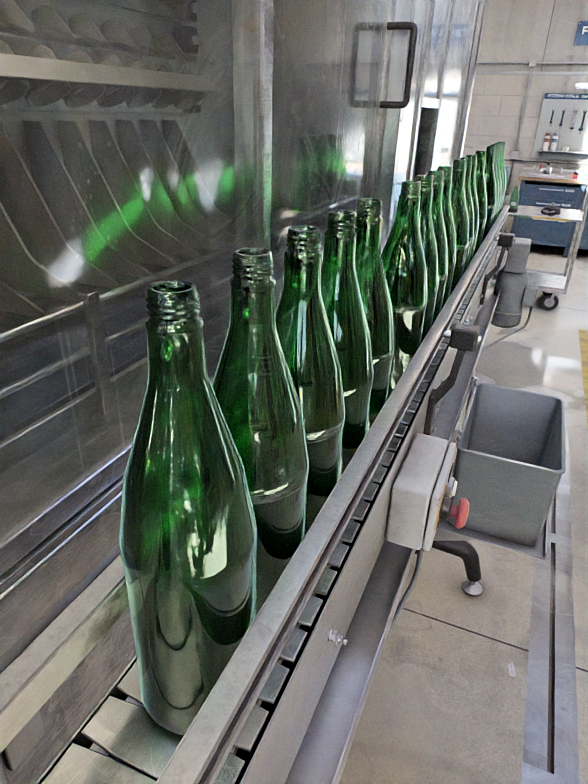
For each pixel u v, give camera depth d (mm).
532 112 6973
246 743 385
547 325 4596
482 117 7211
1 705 302
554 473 1060
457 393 1350
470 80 2642
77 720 719
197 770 275
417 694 1650
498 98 7055
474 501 1163
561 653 1791
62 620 352
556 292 4819
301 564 402
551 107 6856
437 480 730
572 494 2547
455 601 1969
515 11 6627
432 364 980
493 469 1113
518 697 1651
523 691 1669
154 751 379
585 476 2678
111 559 735
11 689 310
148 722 396
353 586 608
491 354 4006
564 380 3647
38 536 598
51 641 339
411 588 827
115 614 381
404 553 856
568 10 6431
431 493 706
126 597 390
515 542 1172
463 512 715
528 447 1412
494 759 1490
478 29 2548
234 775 367
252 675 322
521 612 1934
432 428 945
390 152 1606
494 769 1467
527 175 6716
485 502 1154
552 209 4707
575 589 2035
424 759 1485
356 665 681
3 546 556
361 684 658
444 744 1522
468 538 1236
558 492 2558
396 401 632
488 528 1179
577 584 2057
